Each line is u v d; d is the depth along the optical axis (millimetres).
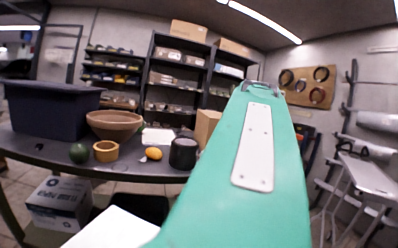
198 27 1868
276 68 2515
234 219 59
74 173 336
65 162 320
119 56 1870
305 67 1835
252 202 66
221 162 93
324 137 1485
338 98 1352
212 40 2399
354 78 1114
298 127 1564
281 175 80
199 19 2031
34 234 308
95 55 1801
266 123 130
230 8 1592
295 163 88
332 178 1252
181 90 2374
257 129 122
